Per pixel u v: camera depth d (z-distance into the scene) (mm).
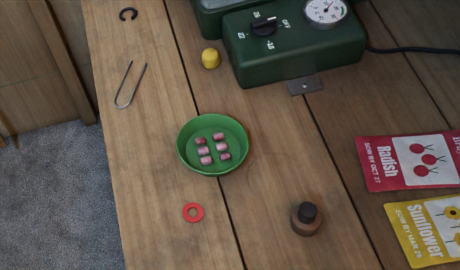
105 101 793
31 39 1542
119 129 759
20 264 1652
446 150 608
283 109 702
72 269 1594
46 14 1414
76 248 1628
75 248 1628
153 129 742
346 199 616
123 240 666
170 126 737
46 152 1856
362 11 750
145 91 782
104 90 805
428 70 673
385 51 699
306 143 667
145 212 678
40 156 1854
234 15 737
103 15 893
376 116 660
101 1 913
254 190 653
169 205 674
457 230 559
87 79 1715
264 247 612
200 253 630
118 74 814
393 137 635
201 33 802
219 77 758
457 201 575
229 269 610
